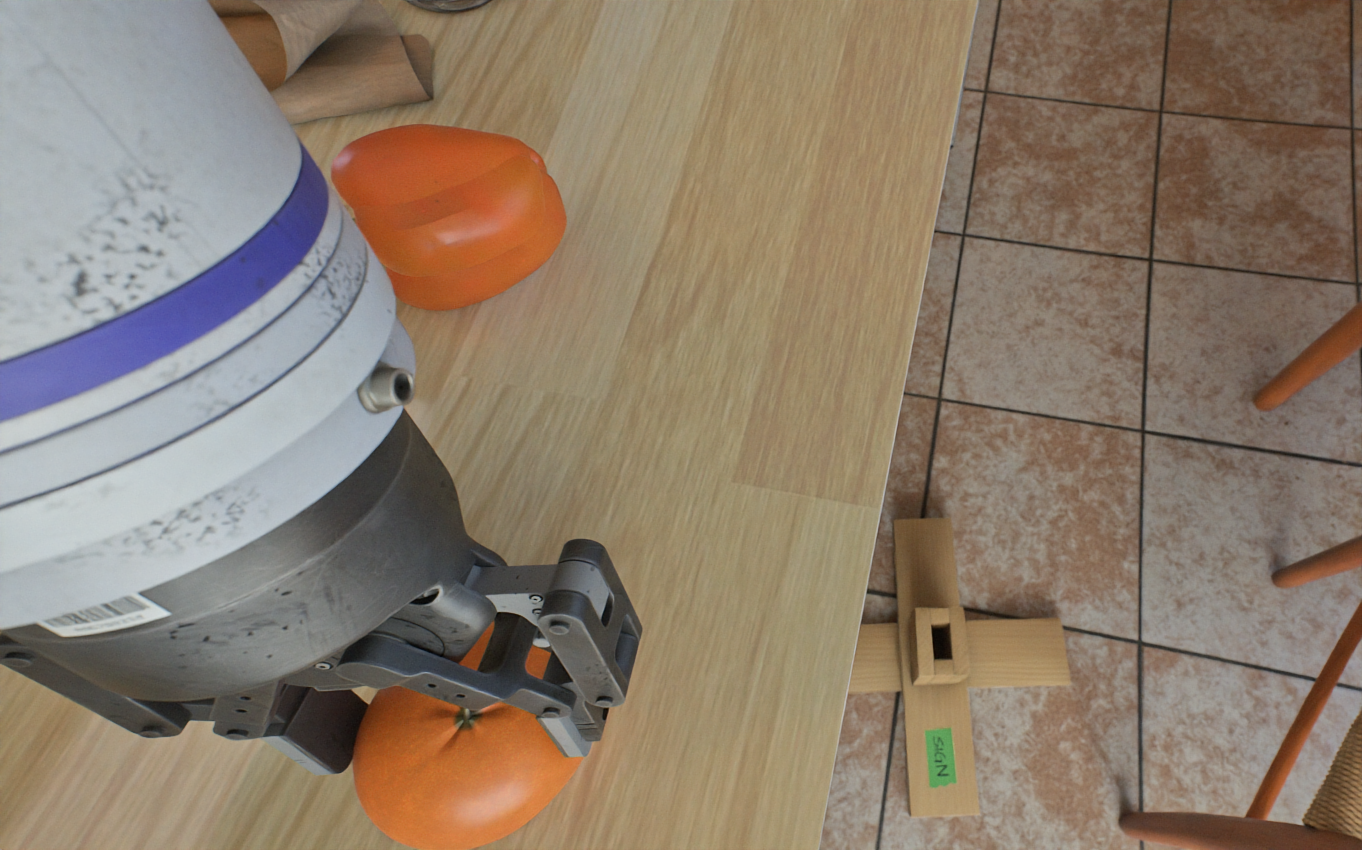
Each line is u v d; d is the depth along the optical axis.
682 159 0.467
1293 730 0.853
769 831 0.335
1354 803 0.697
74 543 0.142
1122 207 1.475
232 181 0.140
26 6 0.115
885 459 0.398
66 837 0.336
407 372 0.177
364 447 0.174
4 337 0.122
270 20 0.473
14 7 0.114
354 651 0.226
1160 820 0.969
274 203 0.148
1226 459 1.287
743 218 0.453
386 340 0.175
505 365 0.414
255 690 0.233
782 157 0.470
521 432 0.400
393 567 0.202
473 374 0.411
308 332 0.155
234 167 0.141
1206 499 1.260
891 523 1.232
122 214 0.126
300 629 0.191
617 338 0.421
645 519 0.384
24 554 0.140
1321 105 1.568
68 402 0.130
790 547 0.379
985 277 1.412
